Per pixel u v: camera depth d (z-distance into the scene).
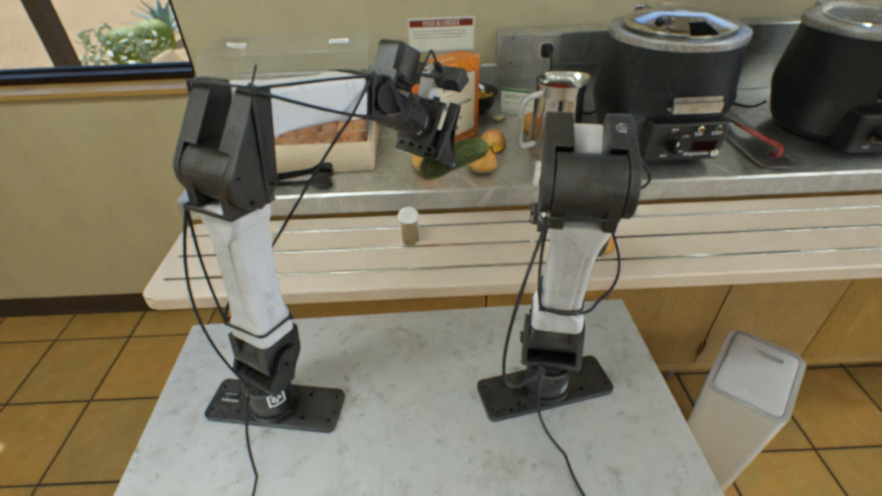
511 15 1.405
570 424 0.679
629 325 0.823
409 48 0.714
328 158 1.149
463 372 0.756
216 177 0.479
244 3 1.363
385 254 1.012
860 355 1.564
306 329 0.840
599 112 1.220
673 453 0.641
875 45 1.036
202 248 1.049
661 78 1.050
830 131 1.167
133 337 1.979
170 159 1.660
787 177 1.102
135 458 0.660
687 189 1.114
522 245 1.022
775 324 1.453
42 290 2.019
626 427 0.673
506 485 0.615
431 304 1.353
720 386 1.226
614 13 1.411
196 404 0.725
